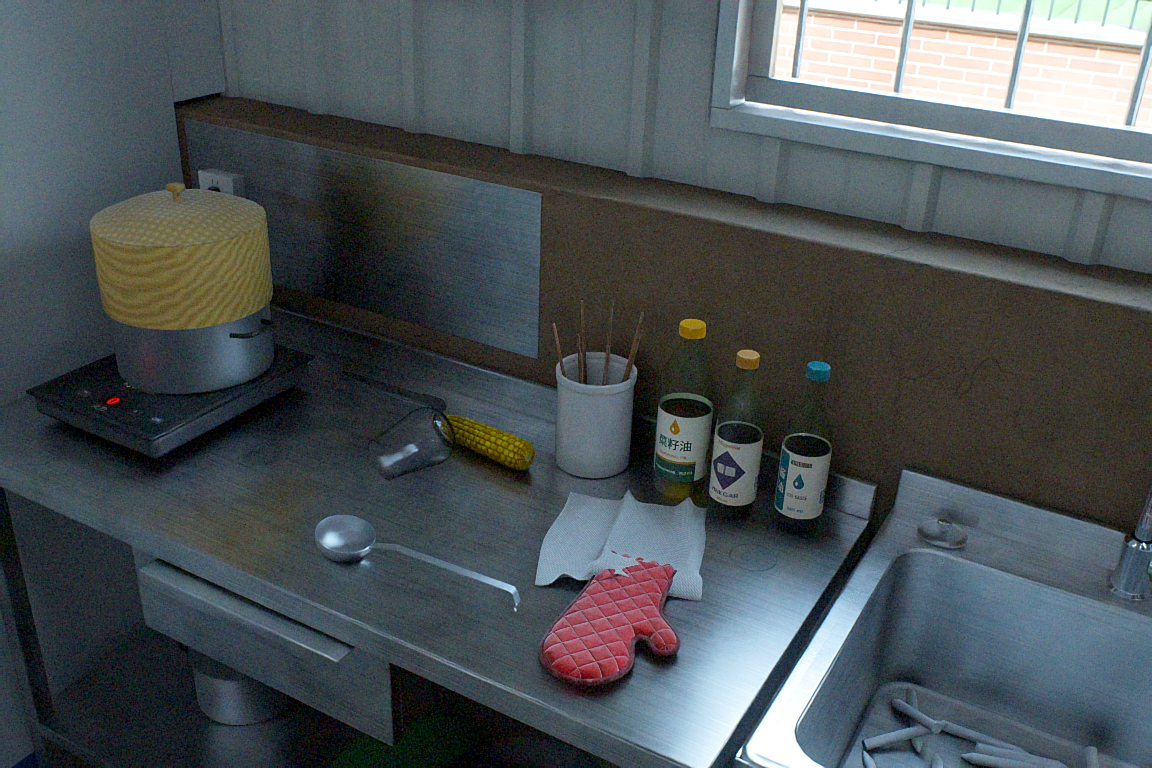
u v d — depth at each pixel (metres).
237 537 1.582
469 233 1.874
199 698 2.106
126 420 1.753
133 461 1.753
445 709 2.132
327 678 1.519
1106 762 1.512
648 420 1.813
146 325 1.769
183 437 1.766
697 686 1.345
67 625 2.207
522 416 1.931
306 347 2.144
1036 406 1.506
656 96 1.766
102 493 1.669
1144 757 1.493
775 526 1.657
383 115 2.052
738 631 1.439
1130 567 1.447
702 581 1.531
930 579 1.562
